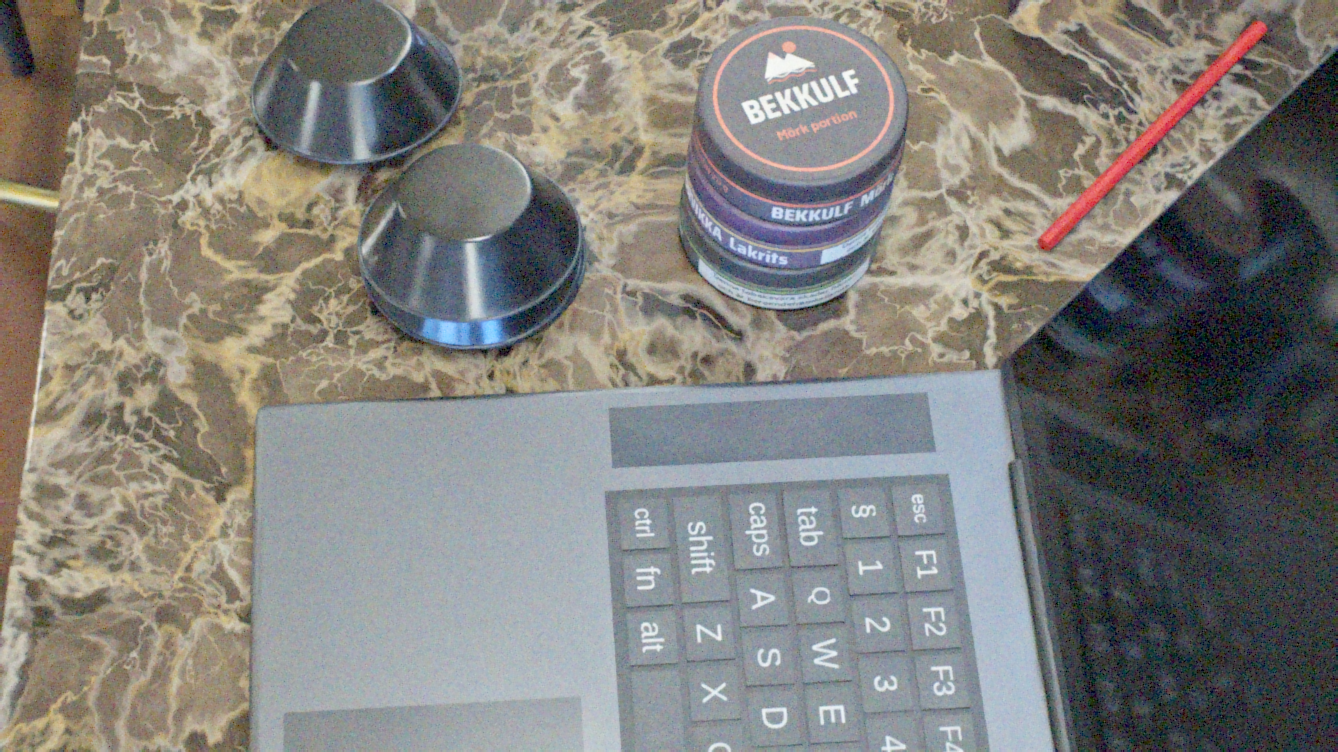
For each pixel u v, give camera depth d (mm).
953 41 810
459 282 714
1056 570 678
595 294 754
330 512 699
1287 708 569
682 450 712
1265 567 585
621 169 780
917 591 689
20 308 1228
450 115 777
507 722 666
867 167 698
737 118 706
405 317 733
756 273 735
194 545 706
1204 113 796
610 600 686
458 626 681
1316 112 590
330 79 756
